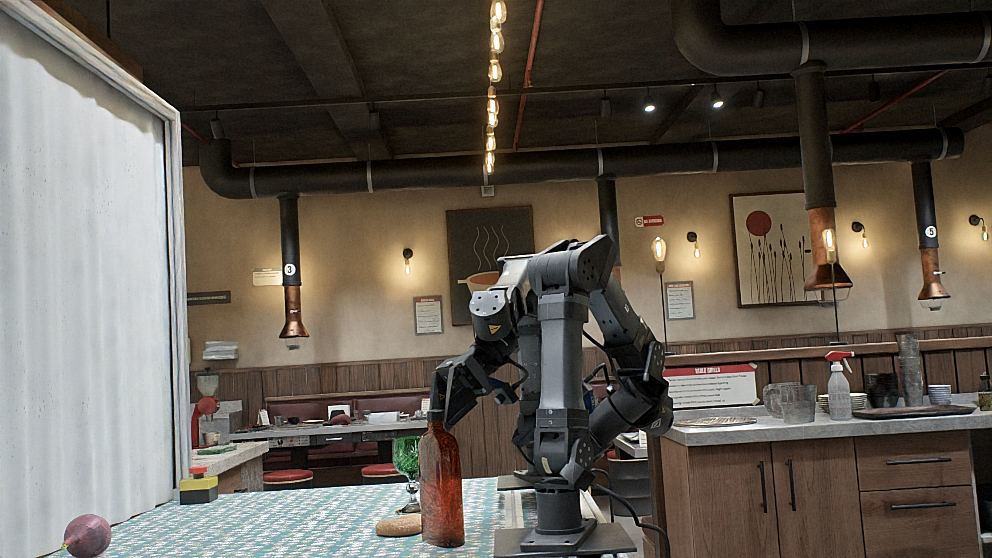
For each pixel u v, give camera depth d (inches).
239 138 292.82
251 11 189.80
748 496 124.11
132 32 197.58
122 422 78.74
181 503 85.39
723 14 208.32
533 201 329.28
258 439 271.62
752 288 326.99
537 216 328.86
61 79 72.13
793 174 331.86
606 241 56.35
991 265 330.49
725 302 327.61
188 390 91.47
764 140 293.87
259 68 225.94
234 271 325.22
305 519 72.97
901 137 293.51
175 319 91.28
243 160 323.82
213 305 324.11
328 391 321.80
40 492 65.23
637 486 264.38
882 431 124.37
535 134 311.51
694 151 291.71
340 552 59.34
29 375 64.76
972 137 334.19
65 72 72.73
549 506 51.43
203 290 324.47
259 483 149.80
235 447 140.96
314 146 309.45
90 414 72.90
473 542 59.87
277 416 295.66
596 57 233.25
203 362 322.42
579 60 234.81
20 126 65.41
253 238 326.30
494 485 85.33
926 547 124.01
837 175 332.13
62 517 67.76
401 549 59.08
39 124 67.72
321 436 271.56
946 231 331.19
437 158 291.64
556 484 51.86
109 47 143.38
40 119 67.92
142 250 85.99
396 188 292.02
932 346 144.98
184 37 202.24
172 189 92.58
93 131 76.76
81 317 72.71
